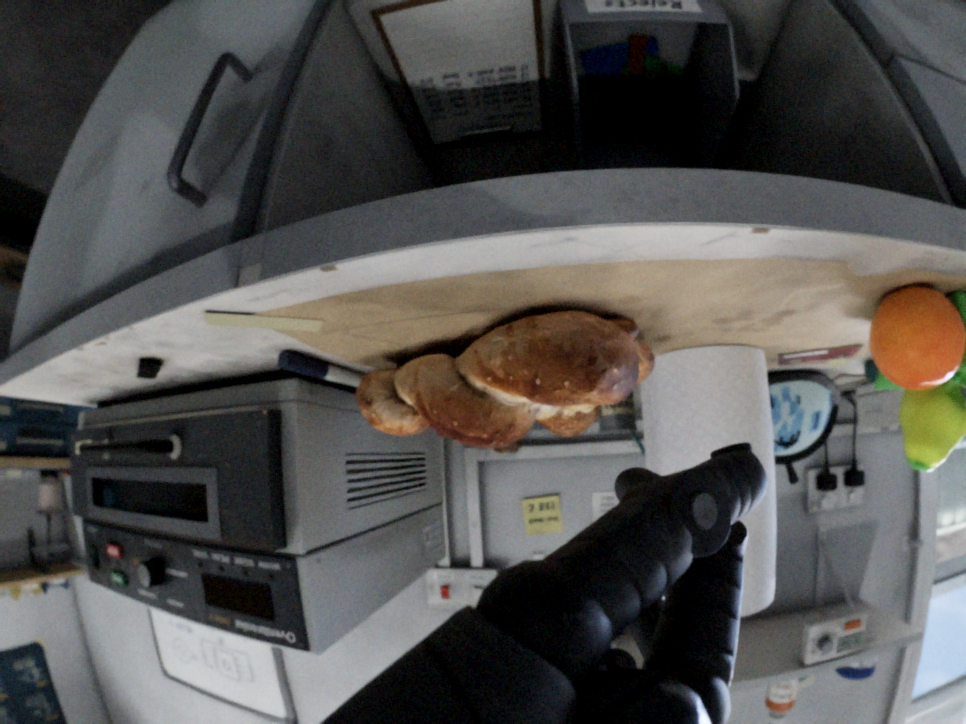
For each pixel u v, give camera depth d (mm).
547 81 371
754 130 384
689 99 373
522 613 51
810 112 268
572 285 187
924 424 182
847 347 304
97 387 281
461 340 271
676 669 55
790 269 160
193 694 829
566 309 220
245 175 188
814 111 262
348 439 371
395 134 390
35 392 252
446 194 144
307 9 207
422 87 362
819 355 340
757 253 151
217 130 200
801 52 242
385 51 304
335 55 245
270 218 206
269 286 157
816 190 127
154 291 163
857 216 124
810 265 153
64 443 711
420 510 542
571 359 195
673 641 61
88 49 301
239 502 273
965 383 167
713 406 304
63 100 370
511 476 774
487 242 144
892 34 148
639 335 278
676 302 209
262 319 190
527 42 310
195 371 282
